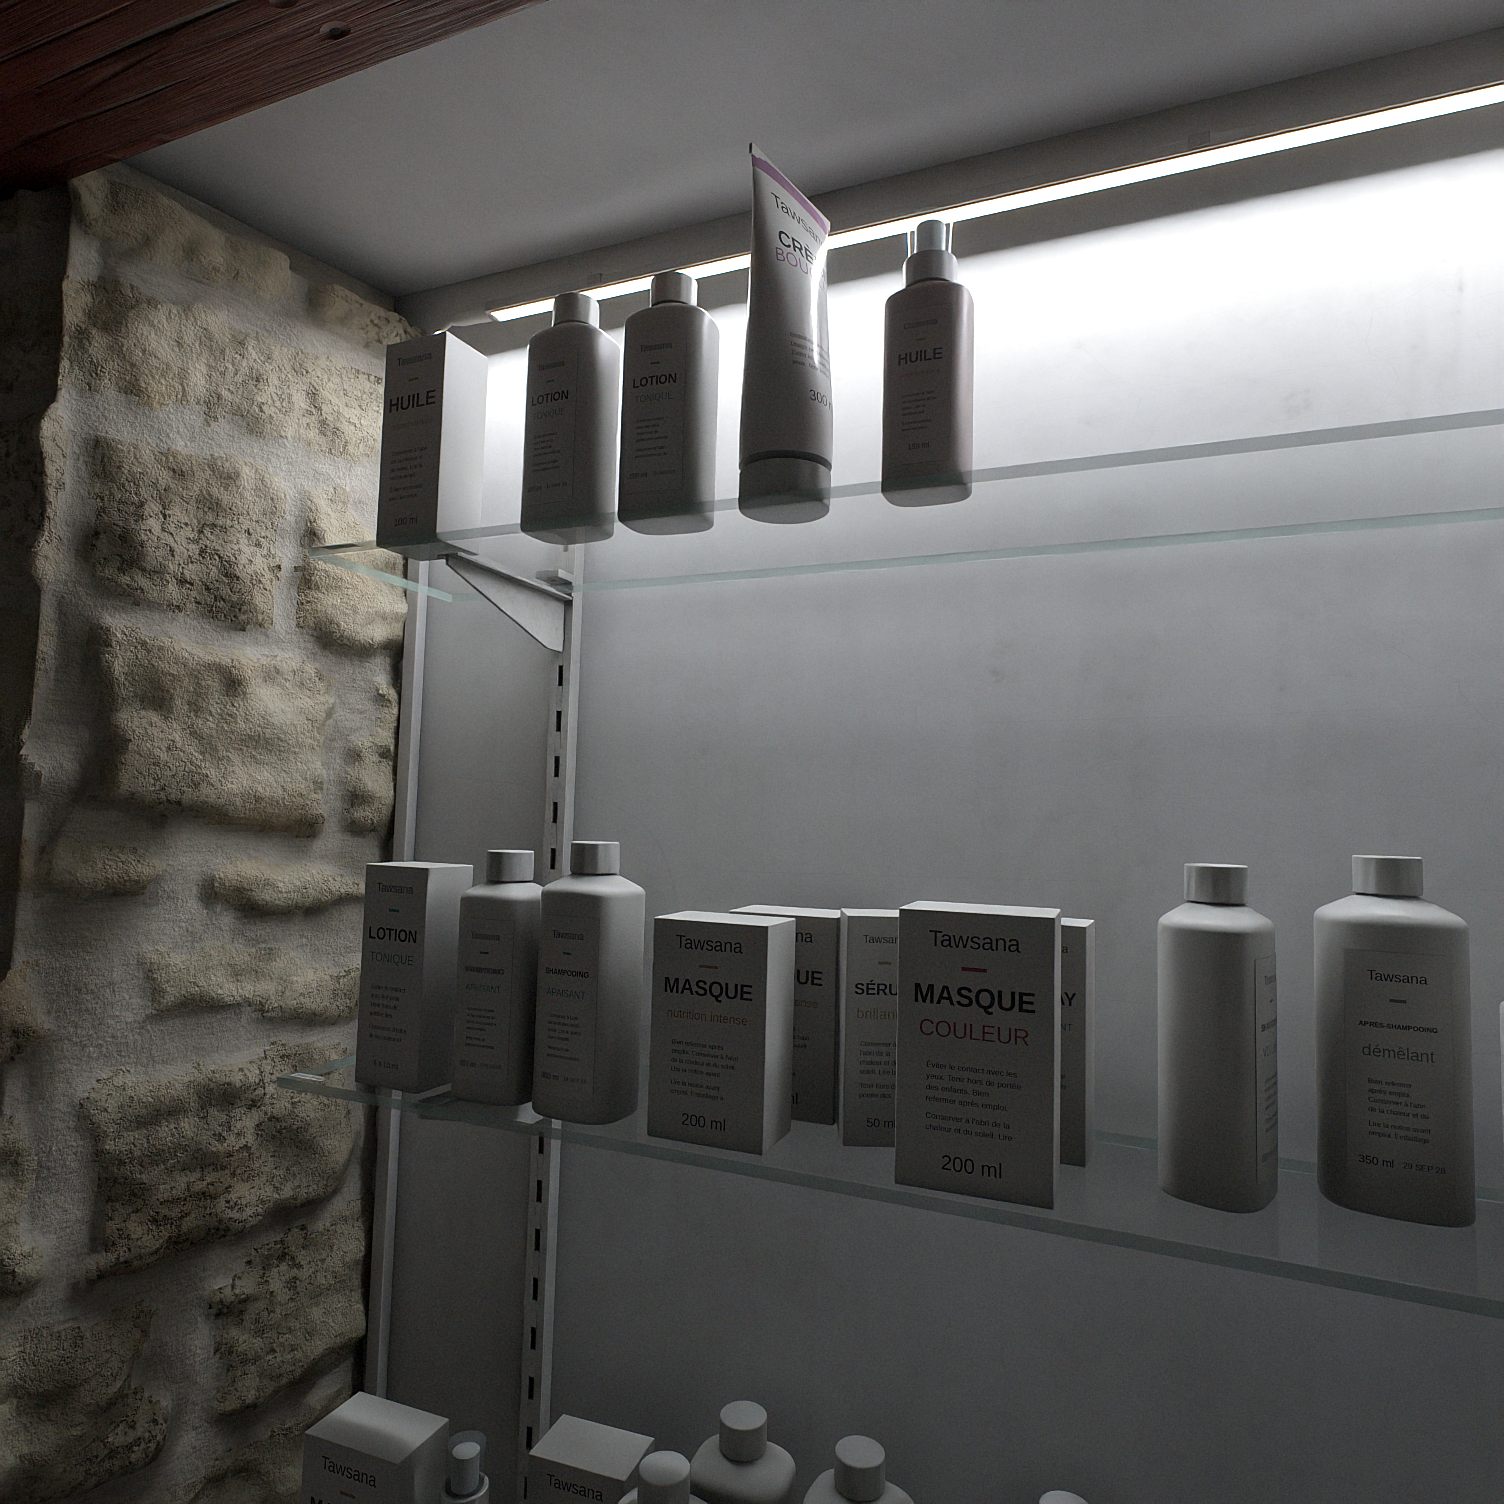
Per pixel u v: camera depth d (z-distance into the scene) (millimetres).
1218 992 468
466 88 628
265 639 756
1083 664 624
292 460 777
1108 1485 583
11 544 633
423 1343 790
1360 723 561
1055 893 621
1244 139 560
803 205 585
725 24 572
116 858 663
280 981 754
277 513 763
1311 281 588
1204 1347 569
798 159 687
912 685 668
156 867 679
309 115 657
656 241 780
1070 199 650
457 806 817
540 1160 744
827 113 642
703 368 589
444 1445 642
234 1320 725
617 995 572
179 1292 697
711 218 758
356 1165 815
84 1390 638
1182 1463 569
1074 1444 592
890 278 697
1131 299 629
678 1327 702
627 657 761
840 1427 650
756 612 720
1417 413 561
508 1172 770
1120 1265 590
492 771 805
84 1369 639
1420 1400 526
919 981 491
